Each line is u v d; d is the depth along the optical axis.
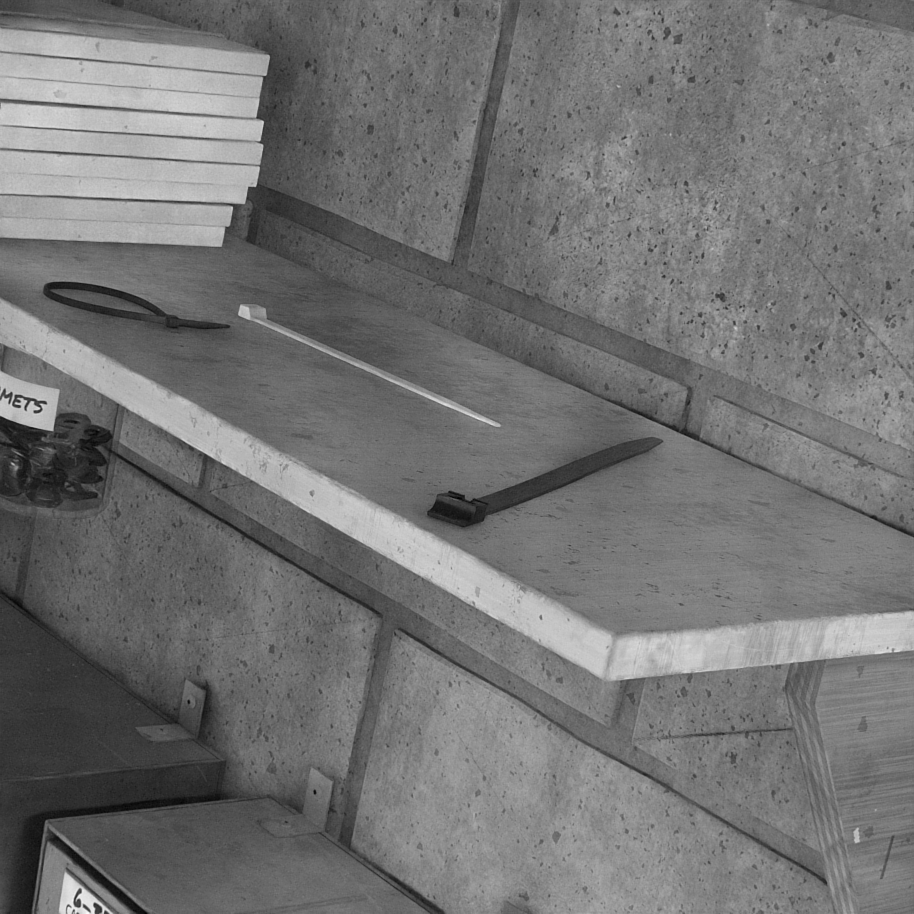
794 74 1.175
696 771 1.227
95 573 1.663
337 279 1.453
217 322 1.259
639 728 1.259
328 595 1.461
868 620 0.970
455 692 1.372
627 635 0.880
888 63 1.130
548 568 0.941
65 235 1.394
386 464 1.046
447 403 1.176
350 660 1.445
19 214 1.360
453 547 0.945
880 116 1.134
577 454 1.134
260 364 1.184
